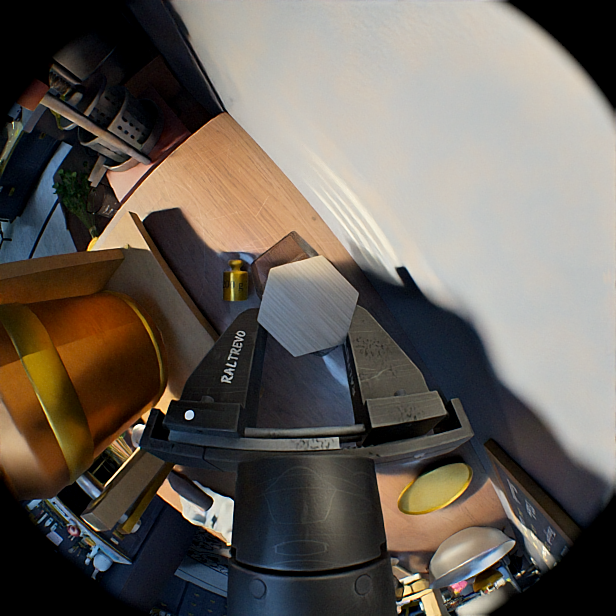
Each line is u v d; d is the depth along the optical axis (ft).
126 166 0.898
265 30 0.168
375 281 0.770
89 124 0.473
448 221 0.221
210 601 5.355
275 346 0.883
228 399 0.305
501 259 0.177
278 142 0.549
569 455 0.164
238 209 0.815
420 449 0.237
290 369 0.896
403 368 0.347
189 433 0.258
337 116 0.245
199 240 0.828
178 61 0.652
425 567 1.239
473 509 1.084
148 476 0.394
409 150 0.192
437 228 0.251
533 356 0.197
